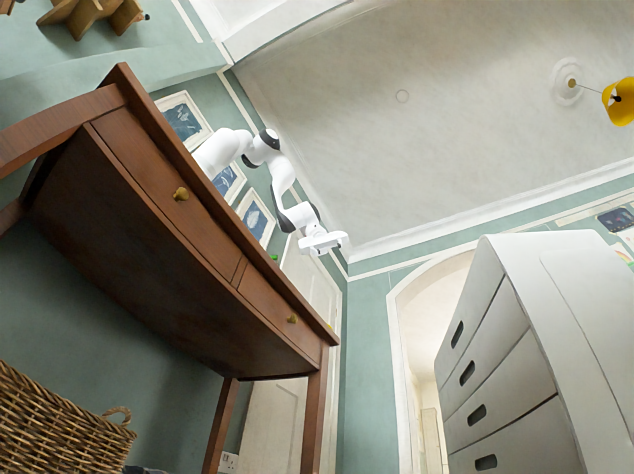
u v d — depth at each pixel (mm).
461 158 2488
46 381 457
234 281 624
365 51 1920
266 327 695
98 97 362
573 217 2235
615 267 451
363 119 2326
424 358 5423
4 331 395
